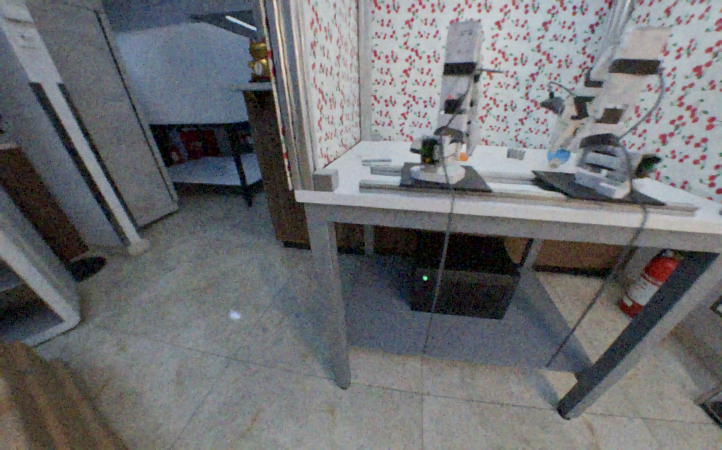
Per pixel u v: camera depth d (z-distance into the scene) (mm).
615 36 658
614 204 364
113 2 2712
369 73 813
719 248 365
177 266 1391
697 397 750
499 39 742
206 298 1171
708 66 438
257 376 837
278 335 999
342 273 1383
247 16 3938
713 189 422
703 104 445
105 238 1422
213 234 1744
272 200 1403
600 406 745
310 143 390
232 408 738
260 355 912
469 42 352
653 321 474
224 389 789
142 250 1512
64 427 475
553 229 397
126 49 1621
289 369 868
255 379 827
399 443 671
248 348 937
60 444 433
